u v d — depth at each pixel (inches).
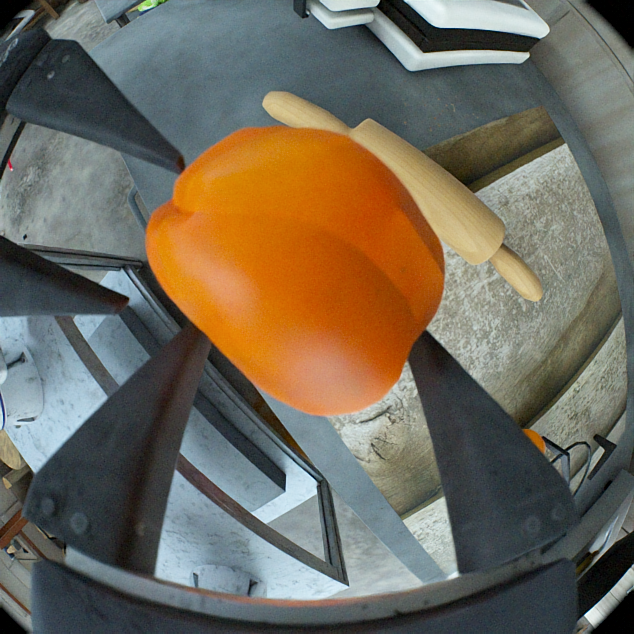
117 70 7.81
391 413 10.03
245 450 34.20
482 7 4.23
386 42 7.72
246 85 8.44
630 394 11.36
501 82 8.67
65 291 2.50
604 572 5.67
